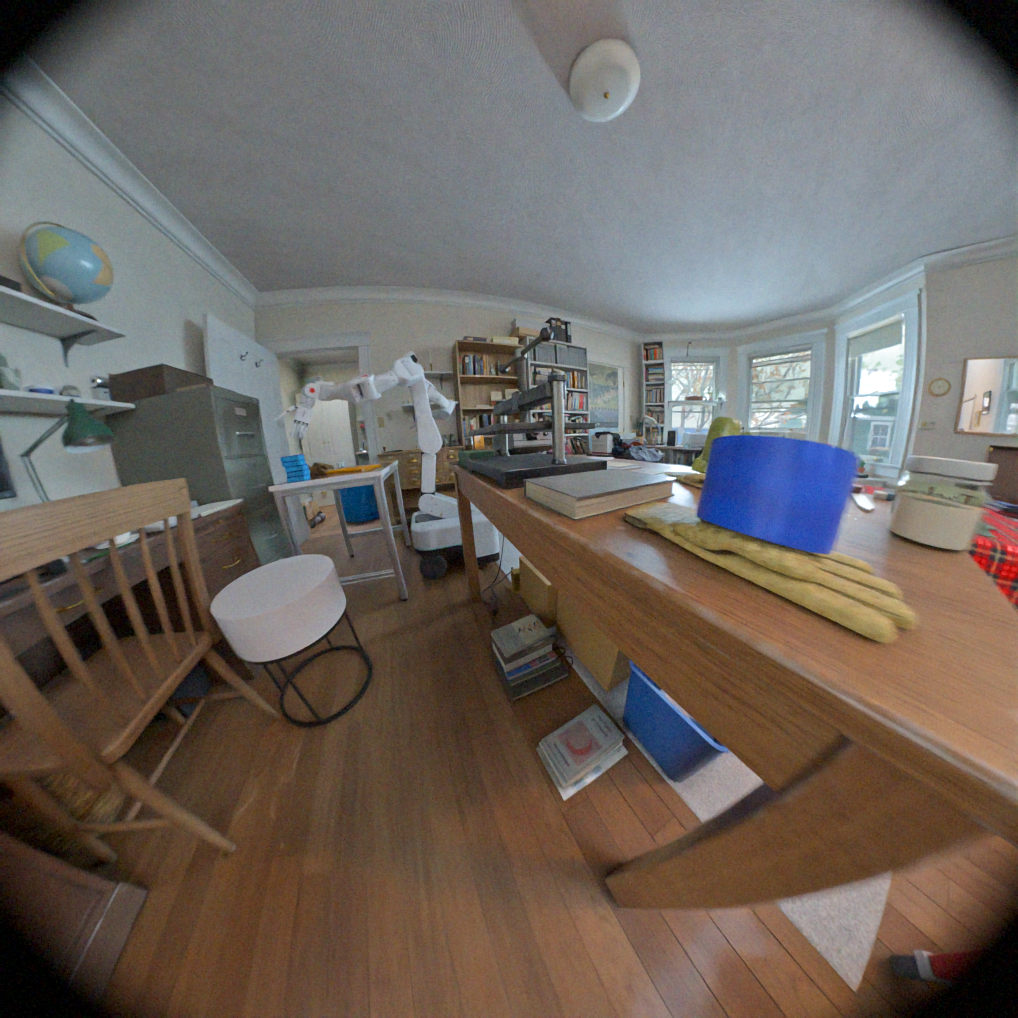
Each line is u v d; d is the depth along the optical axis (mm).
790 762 68
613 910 181
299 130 458
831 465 92
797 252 1050
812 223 767
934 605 52
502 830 346
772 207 790
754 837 67
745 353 2667
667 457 3638
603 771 453
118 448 526
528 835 333
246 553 824
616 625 218
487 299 2367
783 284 1464
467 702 701
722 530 152
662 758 426
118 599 397
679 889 101
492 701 705
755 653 81
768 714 86
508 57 344
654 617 173
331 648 879
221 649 599
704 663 129
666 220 1156
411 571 1606
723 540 143
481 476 633
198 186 469
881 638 53
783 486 111
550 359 2608
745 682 102
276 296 1550
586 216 1231
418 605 1242
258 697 507
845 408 1654
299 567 688
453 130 638
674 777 386
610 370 3322
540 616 1085
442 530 1440
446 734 588
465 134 665
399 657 888
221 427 767
